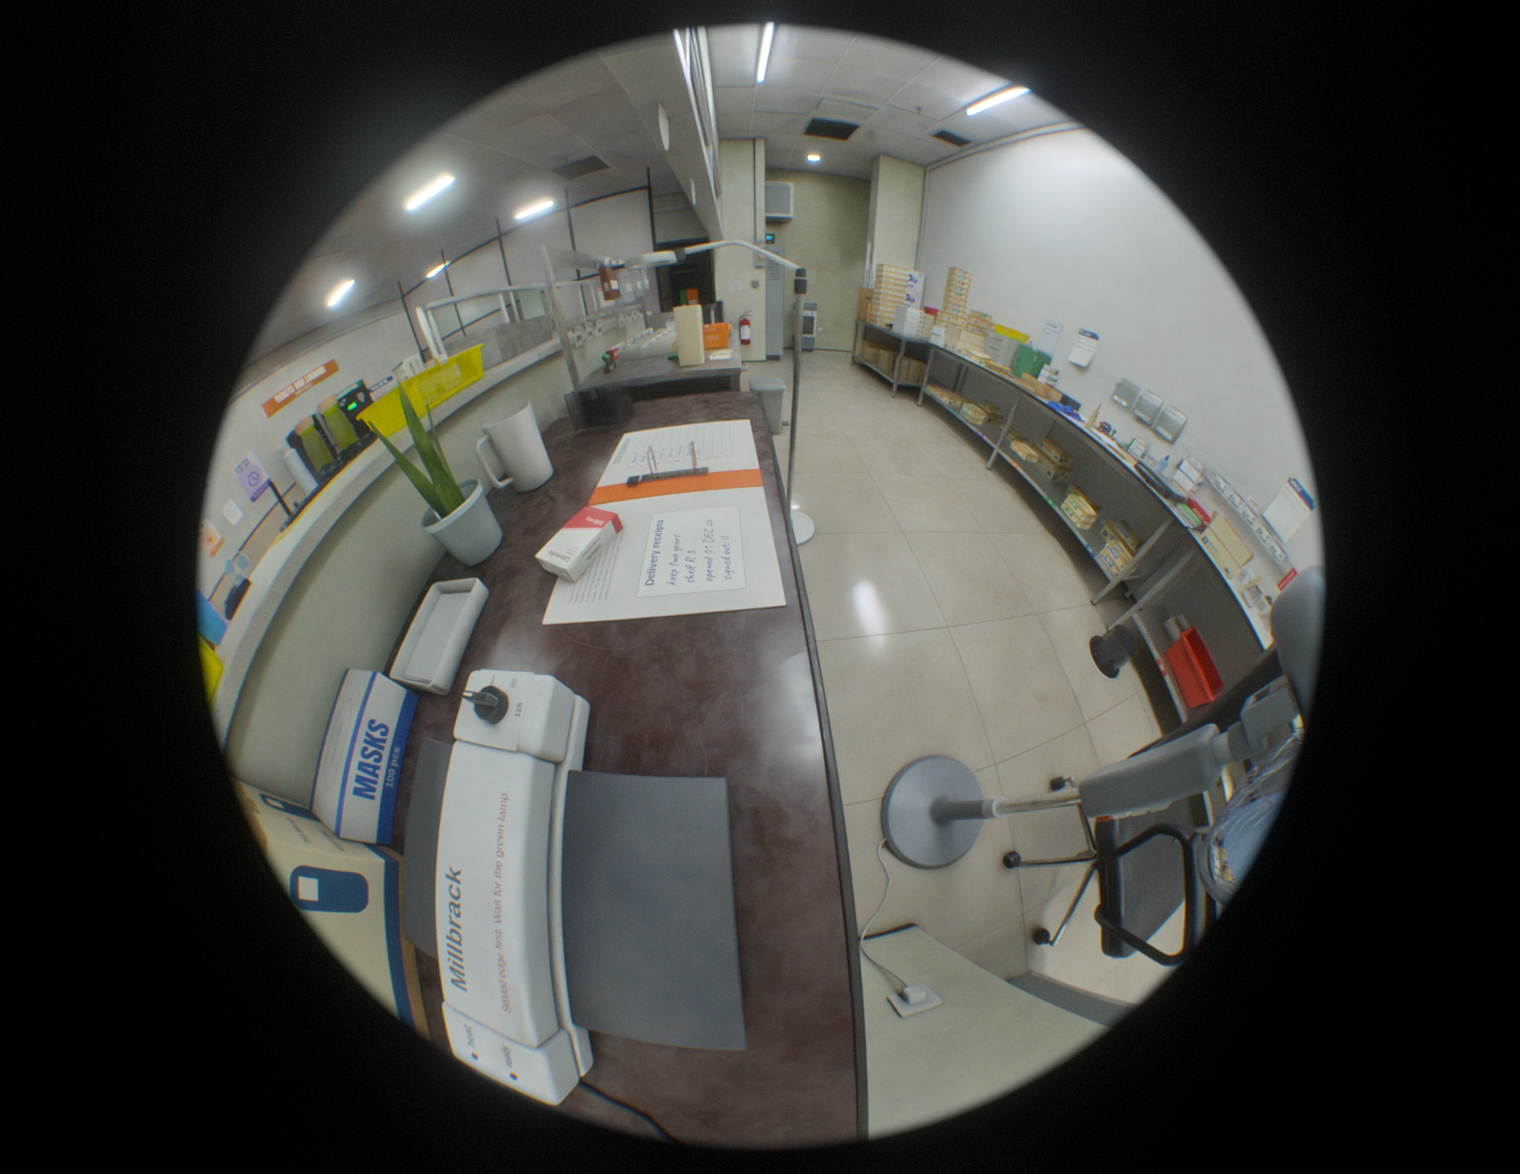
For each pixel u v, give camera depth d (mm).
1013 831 667
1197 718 213
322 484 278
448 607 348
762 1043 85
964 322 2039
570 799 201
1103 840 335
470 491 408
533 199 1373
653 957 124
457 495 353
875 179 1794
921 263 2632
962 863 638
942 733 927
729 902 159
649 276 2725
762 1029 96
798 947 153
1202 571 691
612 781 215
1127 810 182
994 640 1146
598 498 514
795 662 325
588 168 1169
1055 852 572
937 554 1466
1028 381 1627
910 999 216
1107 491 1382
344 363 1329
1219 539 462
